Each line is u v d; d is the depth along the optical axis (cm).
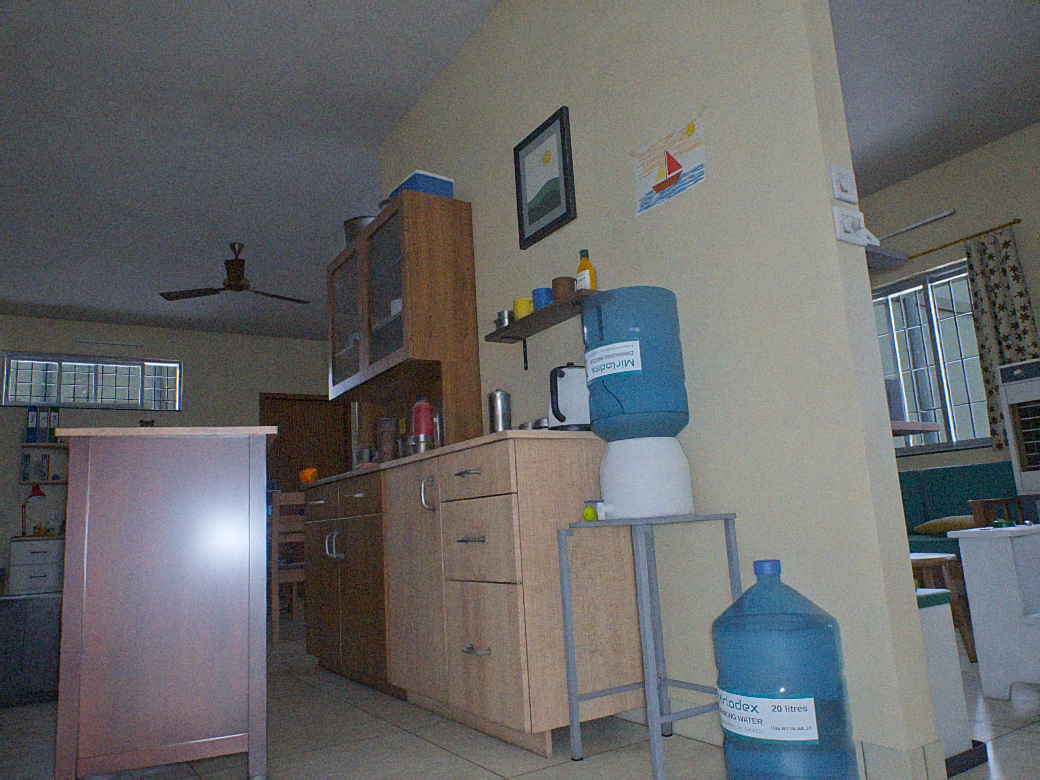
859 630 164.0
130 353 729.1
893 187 516.6
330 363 379.8
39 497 642.5
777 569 163.5
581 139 259.6
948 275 491.9
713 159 206.7
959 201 478.4
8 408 668.2
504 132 304.9
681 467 192.3
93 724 155.9
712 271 205.2
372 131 408.1
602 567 214.3
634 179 234.7
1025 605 248.6
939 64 377.8
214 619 167.6
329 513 331.0
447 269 313.4
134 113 377.7
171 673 162.7
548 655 199.7
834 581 169.7
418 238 308.6
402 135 396.2
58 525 672.4
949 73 386.3
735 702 155.2
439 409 342.2
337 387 369.0
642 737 208.0
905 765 153.6
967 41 360.2
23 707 301.2
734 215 199.4
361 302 345.4
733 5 202.9
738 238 197.9
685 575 208.9
